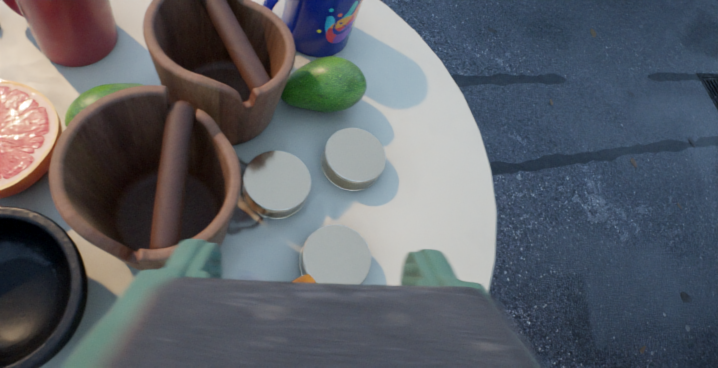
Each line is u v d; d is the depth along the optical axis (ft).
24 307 1.021
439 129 1.676
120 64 1.442
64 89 1.352
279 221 1.364
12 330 0.987
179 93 1.126
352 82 1.432
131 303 0.288
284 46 1.275
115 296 1.148
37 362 0.867
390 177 1.532
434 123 1.681
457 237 1.502
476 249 1.502
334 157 1.422
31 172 1.091
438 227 1.499
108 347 0.238
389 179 1.528
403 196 1.514
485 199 1.598
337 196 1.450
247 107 1.207
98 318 1.113
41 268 1.058
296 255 1.334
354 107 1.616
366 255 1.312
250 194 1.295
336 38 1.596
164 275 0.328
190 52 1.372
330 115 1.574
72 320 0.921
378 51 1.762
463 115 1.737
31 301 1.031
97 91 1.177
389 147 1.582
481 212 1.570
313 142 1.511
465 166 1.635
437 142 1.647
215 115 1.196
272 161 1.357
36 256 1.057
